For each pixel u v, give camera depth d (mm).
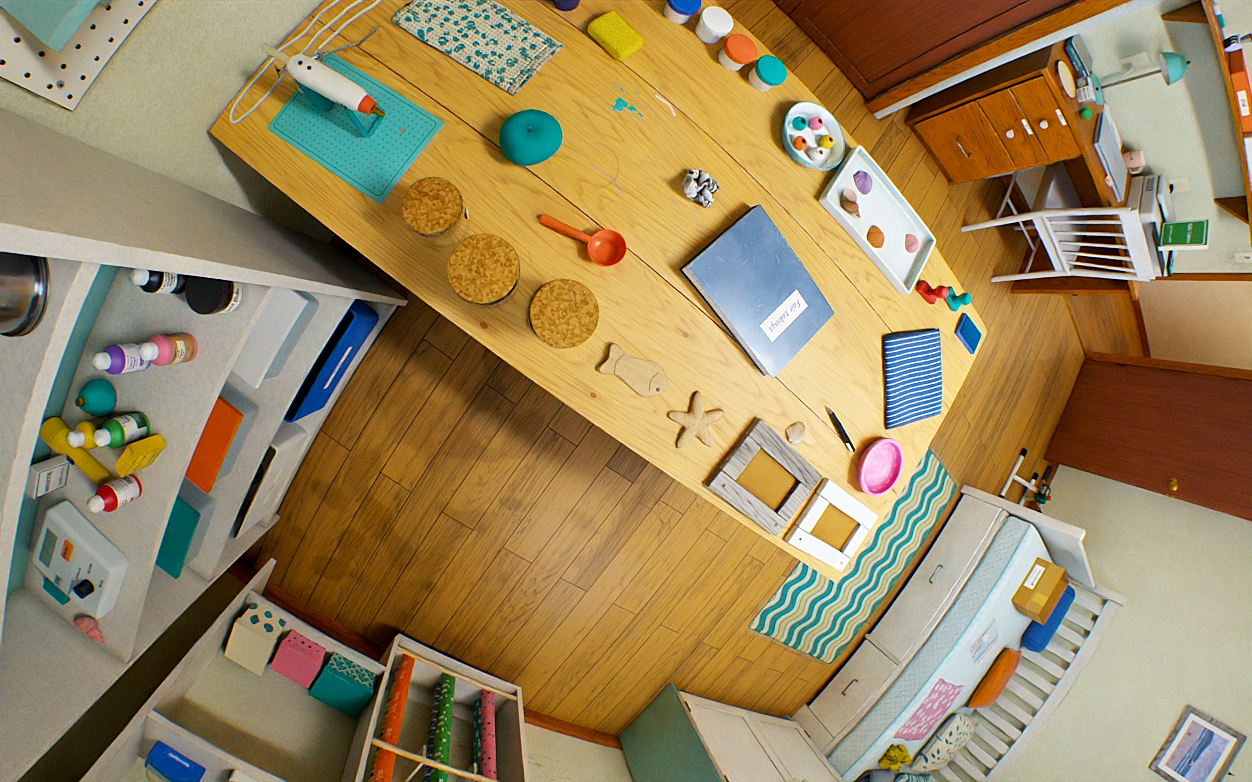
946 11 974
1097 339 2516
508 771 1076
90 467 376
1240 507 1133
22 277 138
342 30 446
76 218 163
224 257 357
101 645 409
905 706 1609
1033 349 2171
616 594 1566
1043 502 2096
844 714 1806
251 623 843
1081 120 1031
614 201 617
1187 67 741
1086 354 2465
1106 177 1107
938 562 1963
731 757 1348
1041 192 1455
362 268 1107
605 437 1461
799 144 662
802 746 1700
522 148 517
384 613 1318
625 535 1537
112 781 333
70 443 315
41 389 172
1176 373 1754
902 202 752
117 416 403
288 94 443
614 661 1615
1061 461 2246
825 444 795
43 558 330
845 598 1939
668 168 631
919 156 1690
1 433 154
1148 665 1262
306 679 910
